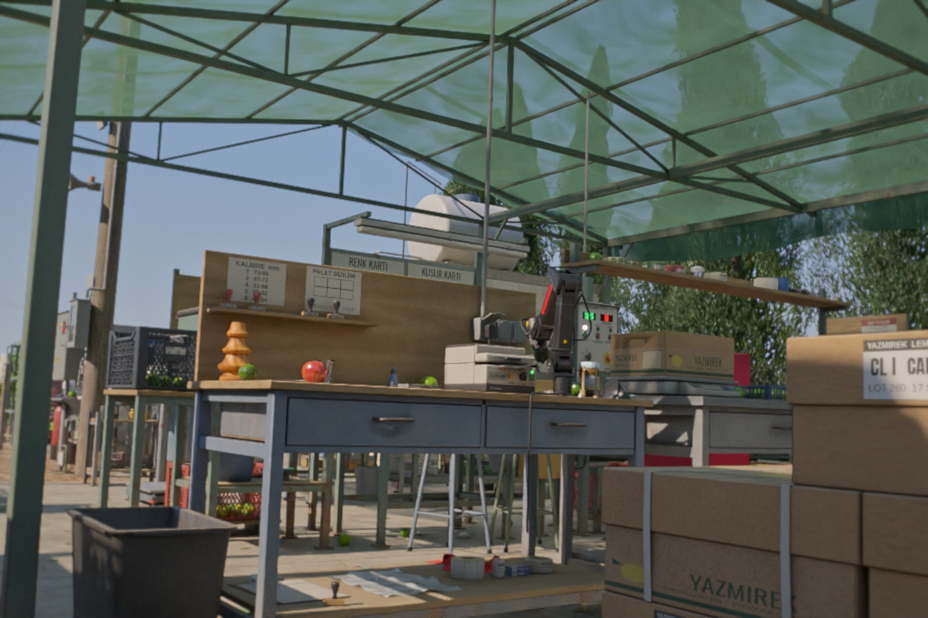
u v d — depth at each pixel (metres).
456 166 10.443
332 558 4.508
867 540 0.992
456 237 5.642
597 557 3.545
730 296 13.611
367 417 2.539
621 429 3.091
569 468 3.678
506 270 11.814
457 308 3.466
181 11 5.829
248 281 2.995
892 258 11.301
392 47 7.383
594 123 8.677
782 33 6.667
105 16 5.840
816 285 11.850
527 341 3.650
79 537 2.520
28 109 7.892
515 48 7.655
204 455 2.831
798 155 8.503
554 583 2.961
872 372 1.006
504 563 3.324
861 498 1.007
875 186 8.815
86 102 7.839
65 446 8.776
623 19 6.860
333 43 7.063
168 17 6.019
